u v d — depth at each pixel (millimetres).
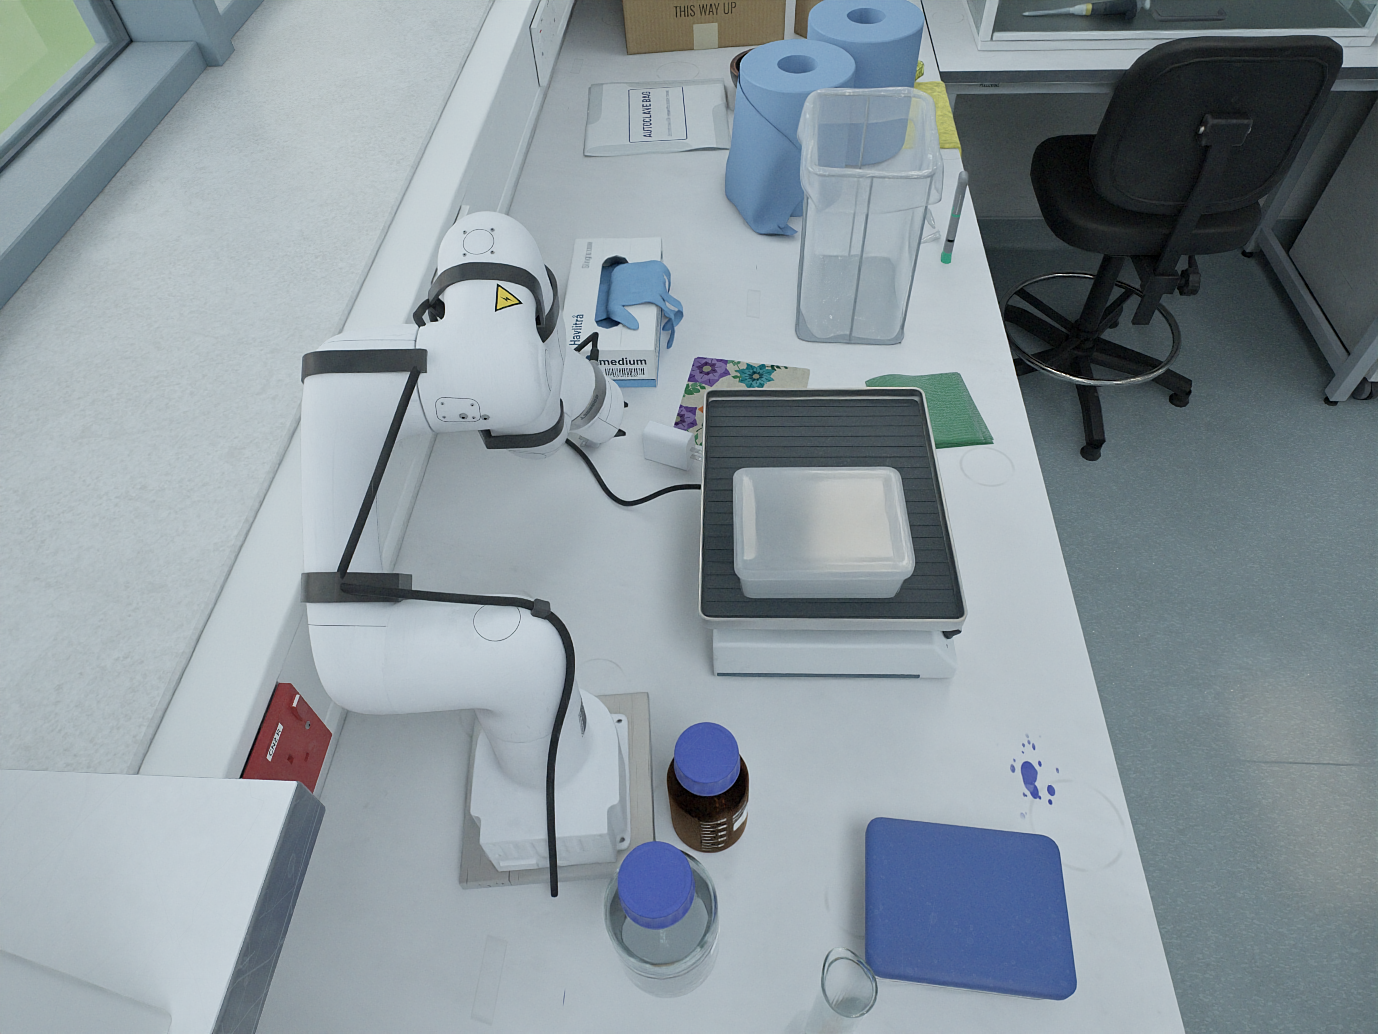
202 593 661
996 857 726
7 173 987
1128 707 1828
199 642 641
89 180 1001
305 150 1065
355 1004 723
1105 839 784
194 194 1012
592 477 1074
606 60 1769
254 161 1053
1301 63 1558
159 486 731
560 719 638
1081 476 2221
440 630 593
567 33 1853
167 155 1069
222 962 171
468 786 819
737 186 1371
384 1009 720
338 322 858
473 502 1056
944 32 1793
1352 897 1584
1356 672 1859
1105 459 2253
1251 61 1548
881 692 881
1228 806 1693
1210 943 1546
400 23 1283
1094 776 820
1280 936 1549
